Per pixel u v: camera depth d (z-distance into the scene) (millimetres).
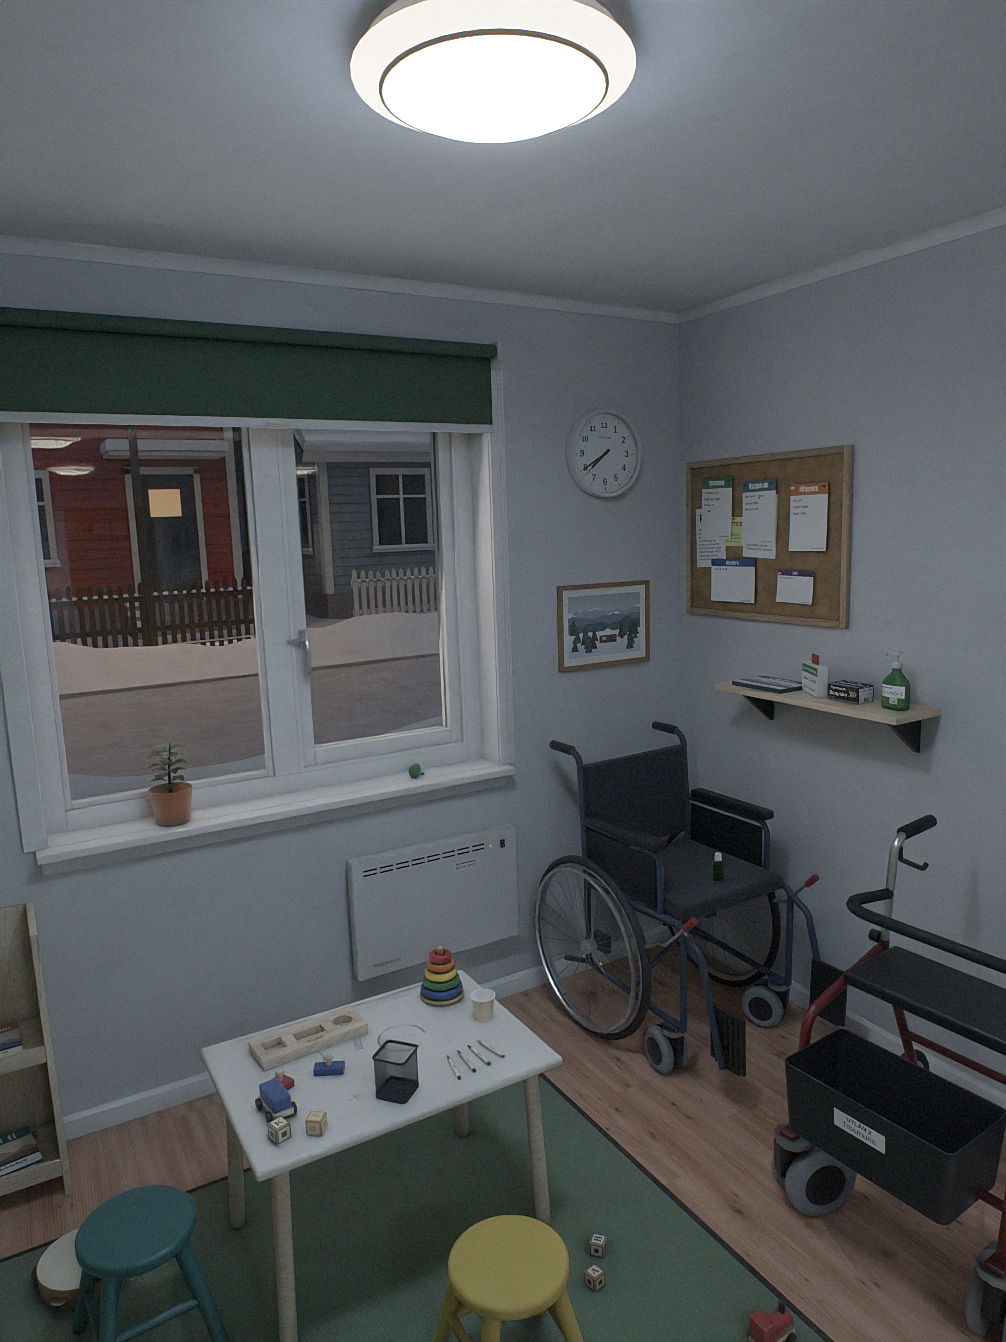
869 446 2614
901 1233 2077
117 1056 2551
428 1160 2370
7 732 2309
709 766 3364
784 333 2836
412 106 1378
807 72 1484
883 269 2509
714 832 3106
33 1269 2007
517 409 2951
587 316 3043
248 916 2699
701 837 3164
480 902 3033
